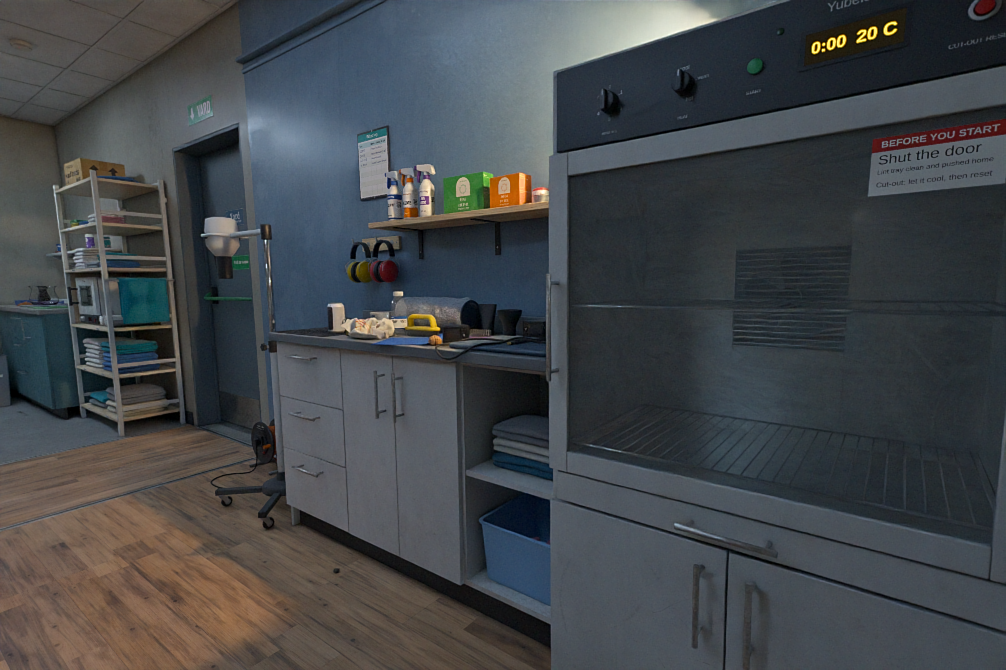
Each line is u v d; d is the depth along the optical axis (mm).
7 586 1897
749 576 969
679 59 949
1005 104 703
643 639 1118
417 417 1705
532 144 1875
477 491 1681
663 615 1084
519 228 1948
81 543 2194
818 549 893
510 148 1936
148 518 2413
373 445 1866
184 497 2641
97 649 1558
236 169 3516
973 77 717
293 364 2142
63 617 1712
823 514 879
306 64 2649
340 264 2654
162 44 3519
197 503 2566
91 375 4329
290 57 2726
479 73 1988
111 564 2024
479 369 1649
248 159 3096
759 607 964
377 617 1672
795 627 930
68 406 4226
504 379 1759
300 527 2294
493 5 1917
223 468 3046
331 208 2651
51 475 2987
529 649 1519
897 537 821
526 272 1949
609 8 1650
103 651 1549
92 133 4654
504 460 1617
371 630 1611
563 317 1151
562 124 1108
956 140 738
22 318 4443
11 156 5061
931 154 755
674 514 1044
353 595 1791
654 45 974
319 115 2629
